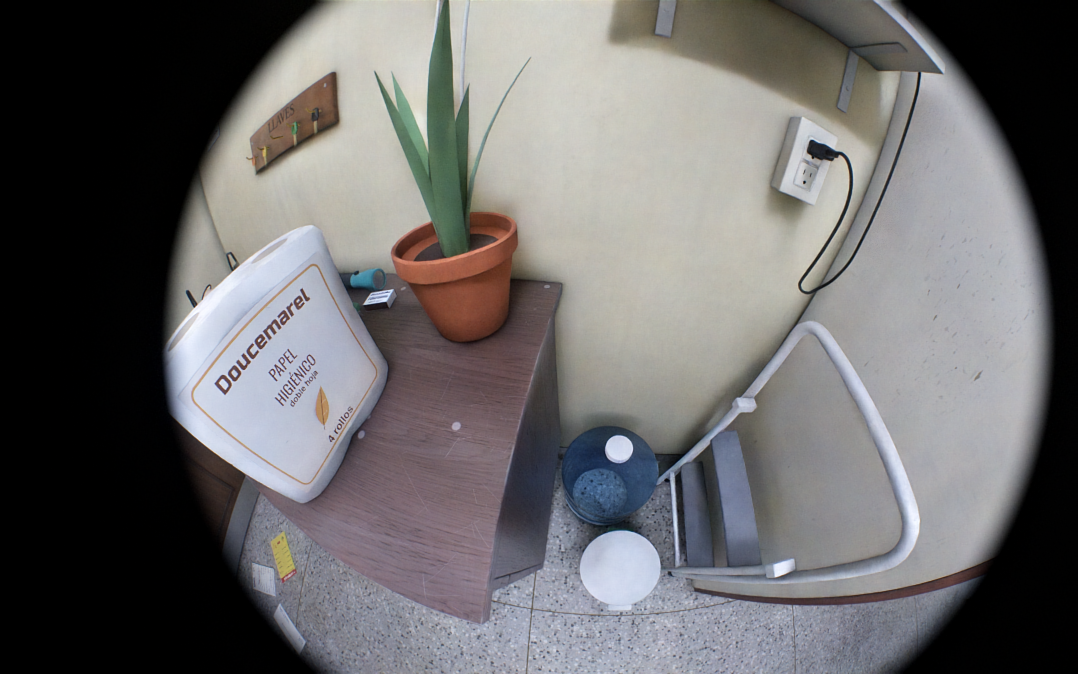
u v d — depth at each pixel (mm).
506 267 281
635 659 423
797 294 426
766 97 210
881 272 254
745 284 422
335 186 271
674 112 247
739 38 158
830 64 144
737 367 579
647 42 182
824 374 374
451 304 250
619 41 183
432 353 287
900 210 200
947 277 139
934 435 142
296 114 132
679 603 582
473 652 363
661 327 502
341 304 164
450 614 102
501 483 195
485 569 138
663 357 562
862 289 295
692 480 720
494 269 257
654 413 730
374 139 235
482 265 233
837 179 265
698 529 603
